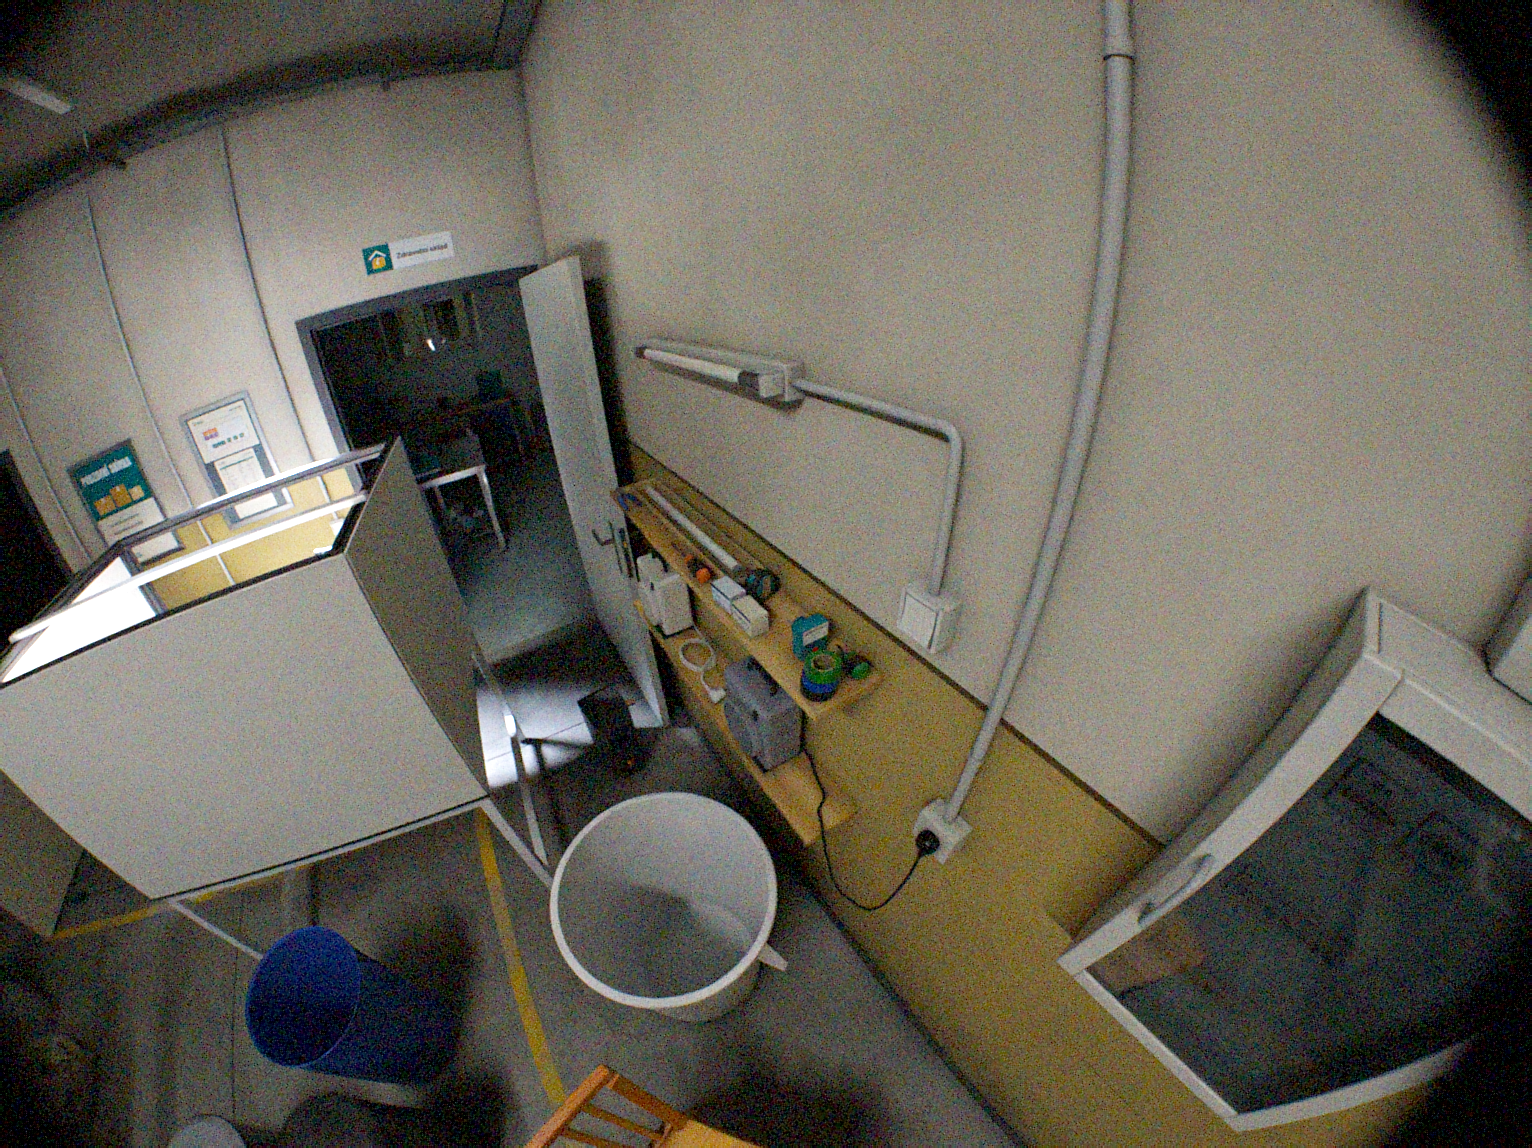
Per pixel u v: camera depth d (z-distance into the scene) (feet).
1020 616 1.754
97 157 2.470
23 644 1.949
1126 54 0.680
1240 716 1.045
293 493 6.210
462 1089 3.299
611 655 9.263
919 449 1.964
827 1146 2.922
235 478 5.602
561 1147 2.926
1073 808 1.709
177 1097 2.140
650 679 7.126
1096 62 0.797
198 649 2.223
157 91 2.709
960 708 2.210
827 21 1.400
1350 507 0.695
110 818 2.104
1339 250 0.546
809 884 5.188
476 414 17.290
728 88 2.055
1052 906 1.910
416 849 5.811
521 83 5.262
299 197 4.565
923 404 1.861
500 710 8.151
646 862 4.566
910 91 1.301
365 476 6.879
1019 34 0.912
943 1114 3.008
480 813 6.380
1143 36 0.664
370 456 4.743
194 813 2.522
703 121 2.348
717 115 2.224
